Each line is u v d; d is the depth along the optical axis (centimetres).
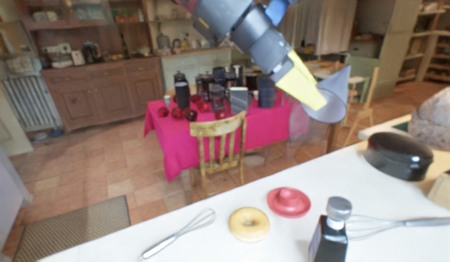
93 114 340.6
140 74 344.7
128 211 192.8
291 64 28.9
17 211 186.0
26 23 283.3
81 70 311.2
